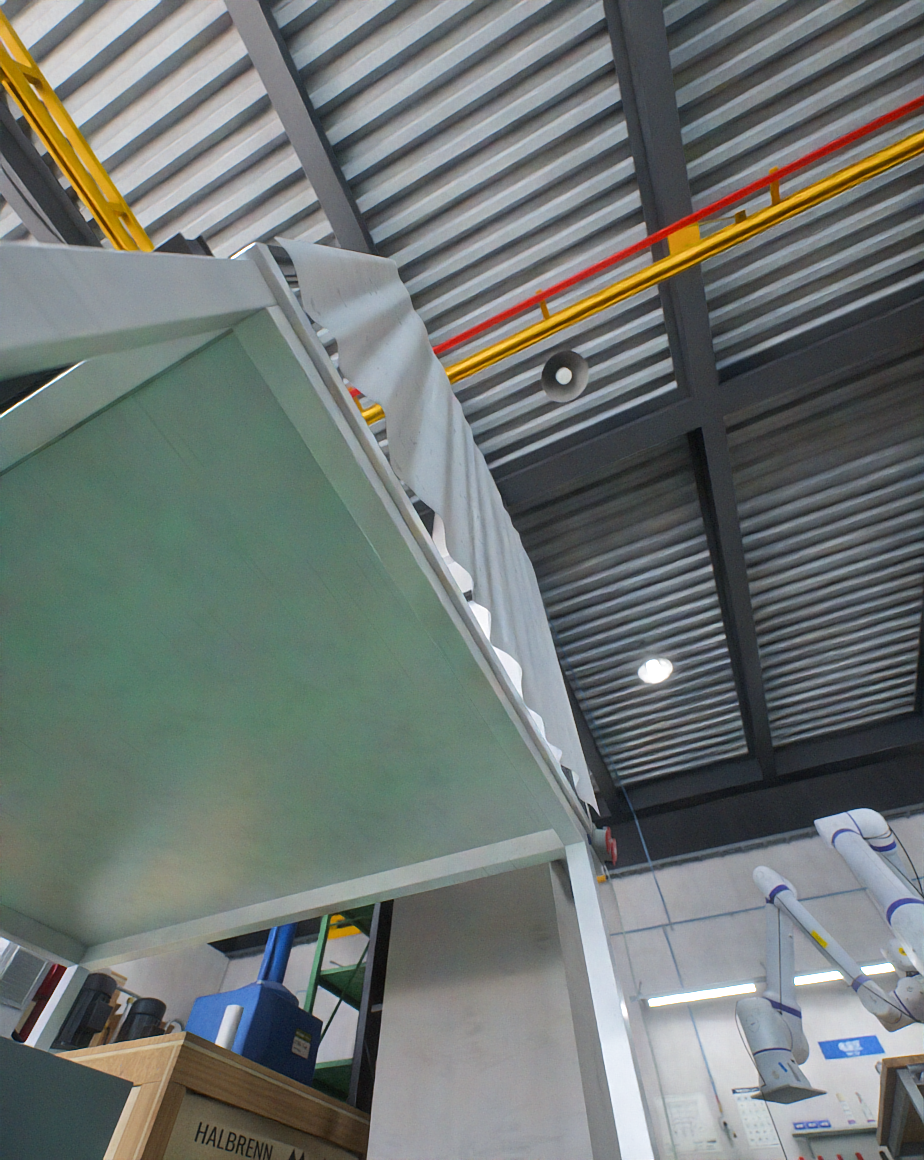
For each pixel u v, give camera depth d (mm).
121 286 257
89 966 1200
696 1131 5055
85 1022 2106
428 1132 1176
